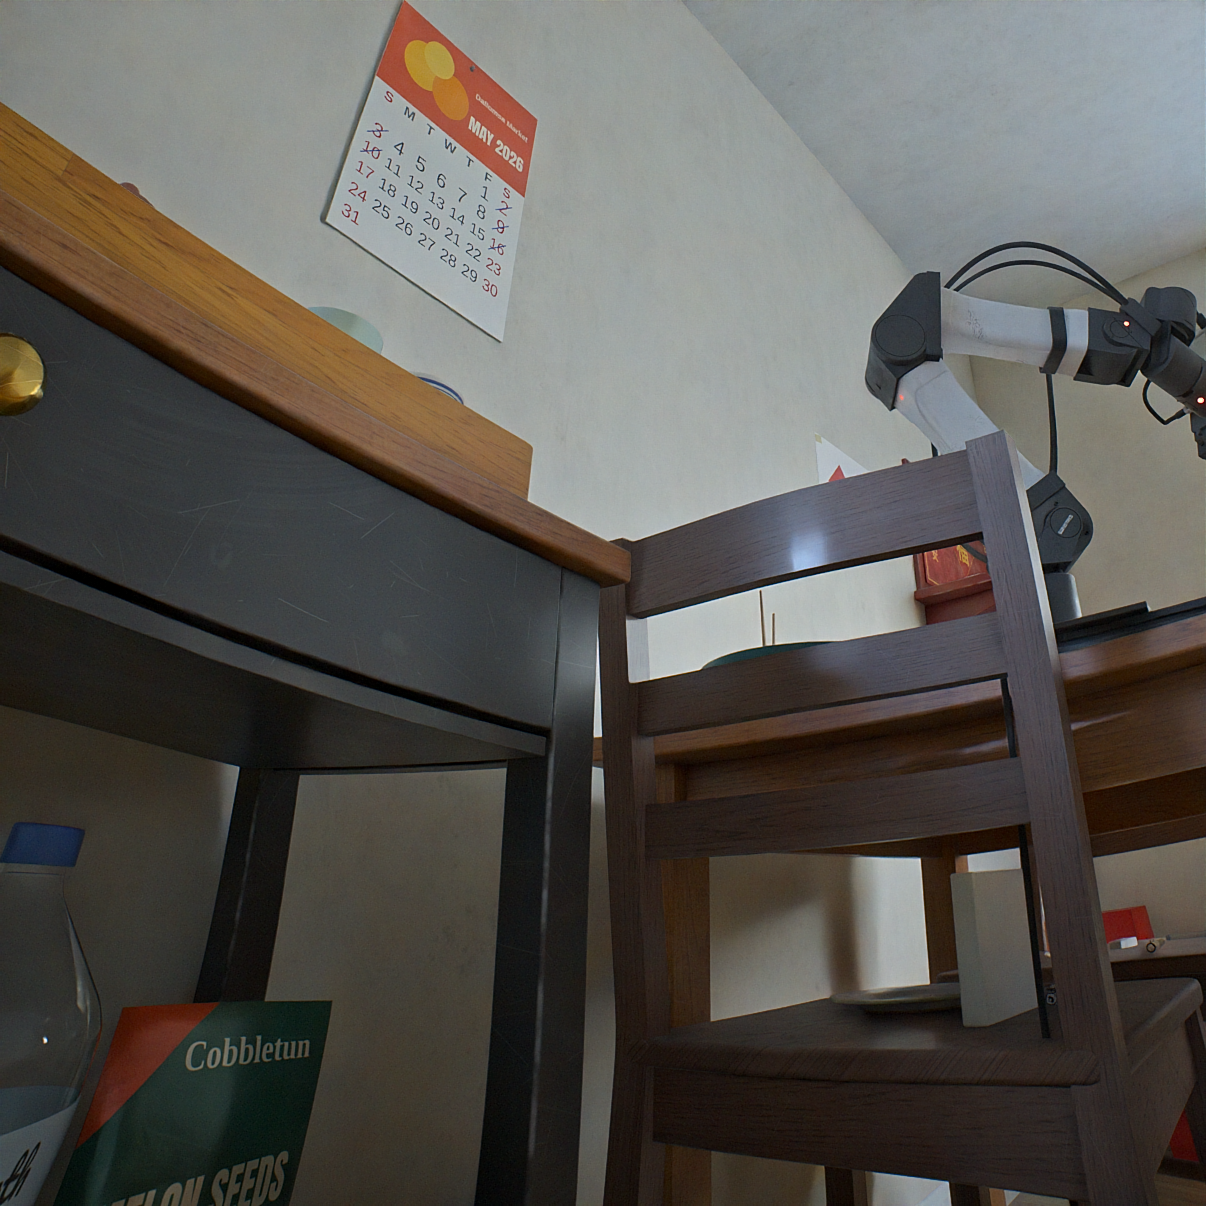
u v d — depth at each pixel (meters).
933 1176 0.487
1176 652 0.669
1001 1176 0.470
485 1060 0.760
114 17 0.865
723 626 1.428
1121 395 2.924
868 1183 1.144
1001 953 0.658
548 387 1.292
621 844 0.718
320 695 0.415
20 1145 0.296
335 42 1.161
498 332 1.237
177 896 0.610
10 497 0.316
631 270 1.594
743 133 2.262
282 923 0.669
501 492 0.555
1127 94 2.473
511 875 0.485
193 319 0.413
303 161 1.047
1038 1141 0.470
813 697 0.690
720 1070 0.580
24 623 0.354
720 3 2.250
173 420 0.397
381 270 1.099
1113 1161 0.441
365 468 0.491
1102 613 0.727
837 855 1.157
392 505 0.494
